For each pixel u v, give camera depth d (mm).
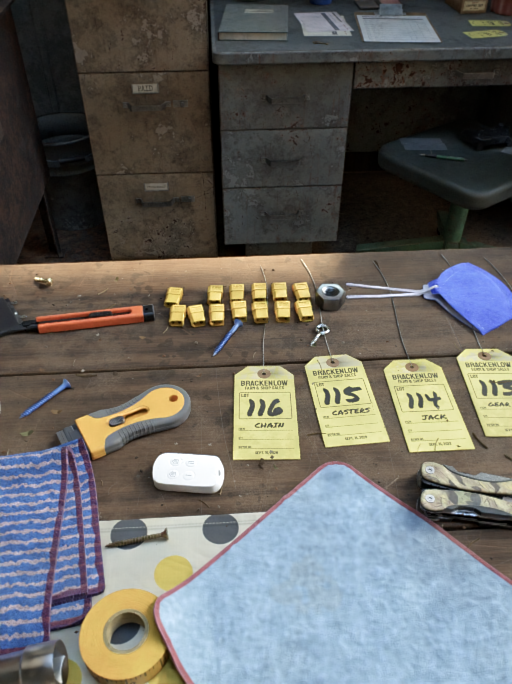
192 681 415
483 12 2024
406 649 434
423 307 727
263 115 1871
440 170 1829
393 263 794
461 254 810
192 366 656
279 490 537
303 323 705
